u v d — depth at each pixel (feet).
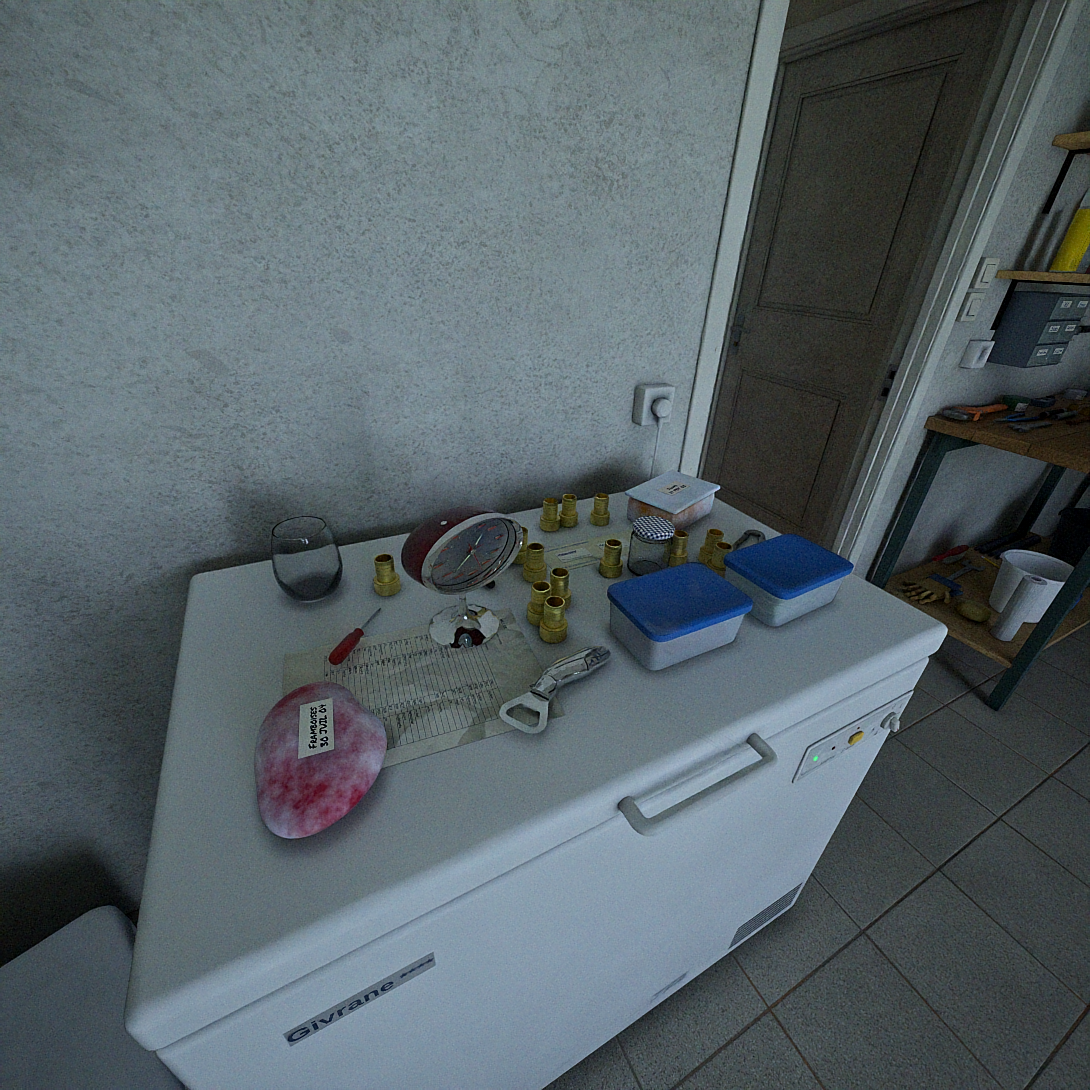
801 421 7.461
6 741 2.785
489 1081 2.420
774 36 2.905
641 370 3.593
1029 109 4.122
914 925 3.840
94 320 2.170
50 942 2.628
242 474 2.713
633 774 1.687
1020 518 8.524
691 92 2.874
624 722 1.867
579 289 3.105
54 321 2.115
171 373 2.375
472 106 2.435
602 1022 2.858
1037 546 7.900
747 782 1.756
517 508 3.648
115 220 2.062
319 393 2.705
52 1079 2.205
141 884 3.647
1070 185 4.909
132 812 3.345
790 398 7.544
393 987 1.572
